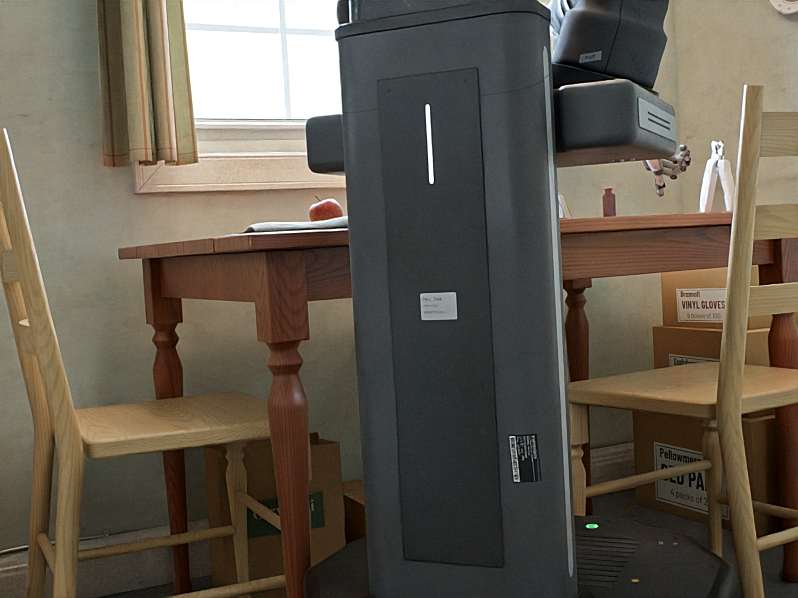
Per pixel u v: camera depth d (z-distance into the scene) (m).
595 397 1.810
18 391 2.145
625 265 1.841
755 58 2.716
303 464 1.544
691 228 1.913
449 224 1.224
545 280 1.205
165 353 2.117
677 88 2.976
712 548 2.099
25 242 1.527
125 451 1.596
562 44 1.392
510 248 1.197
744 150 1.513
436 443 1.250
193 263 1.886
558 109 1.284
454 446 1.240
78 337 2.201
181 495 2.138
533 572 1.213
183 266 1.944
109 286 2.230
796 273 2.018
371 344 1.280
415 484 1.265
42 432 1.883
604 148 1.263
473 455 1.231
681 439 2.553
